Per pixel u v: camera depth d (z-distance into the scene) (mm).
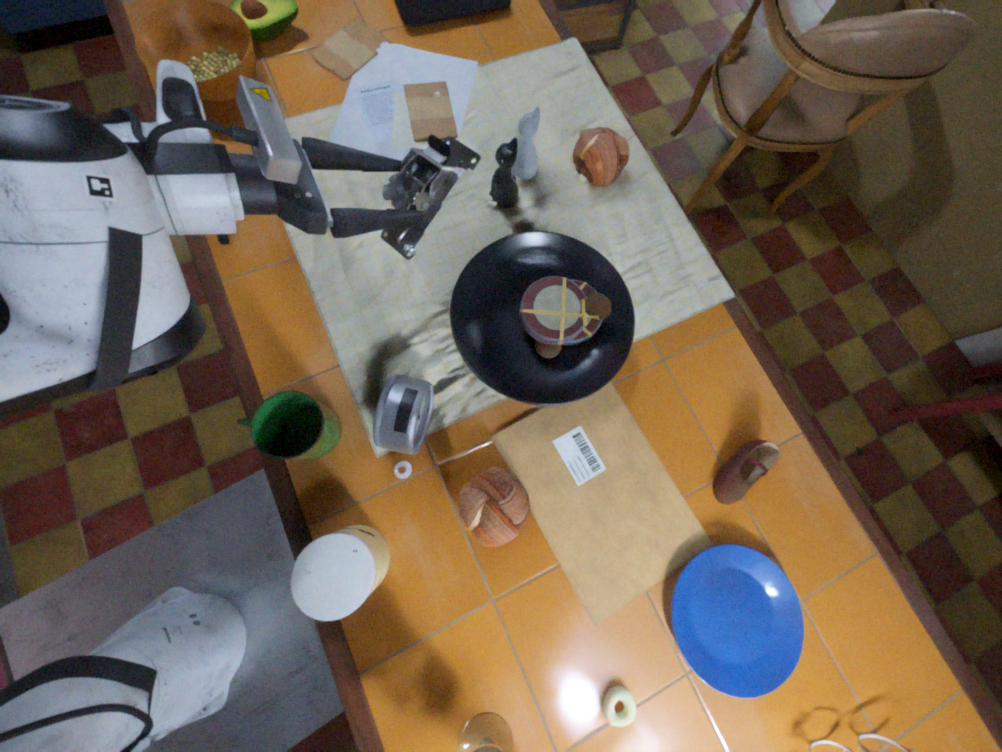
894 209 1725
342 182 656
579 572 539
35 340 253
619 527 558
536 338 575
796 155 1896
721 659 527
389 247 635
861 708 533
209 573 600
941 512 1531
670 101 1910
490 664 508
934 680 550
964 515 1538
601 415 595
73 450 1324
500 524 482
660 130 1862
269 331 587
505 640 516
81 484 1302
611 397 603
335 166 444
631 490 572
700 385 625
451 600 522
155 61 625
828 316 1698
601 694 511
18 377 230
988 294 1564
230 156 355
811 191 1852
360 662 496
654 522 564
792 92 1359
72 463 1315
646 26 2014
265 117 331
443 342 605
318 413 559
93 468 1317
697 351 638
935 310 1738
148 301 281
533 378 588
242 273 604
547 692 506
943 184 1554
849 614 561
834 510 595
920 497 1538
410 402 461
